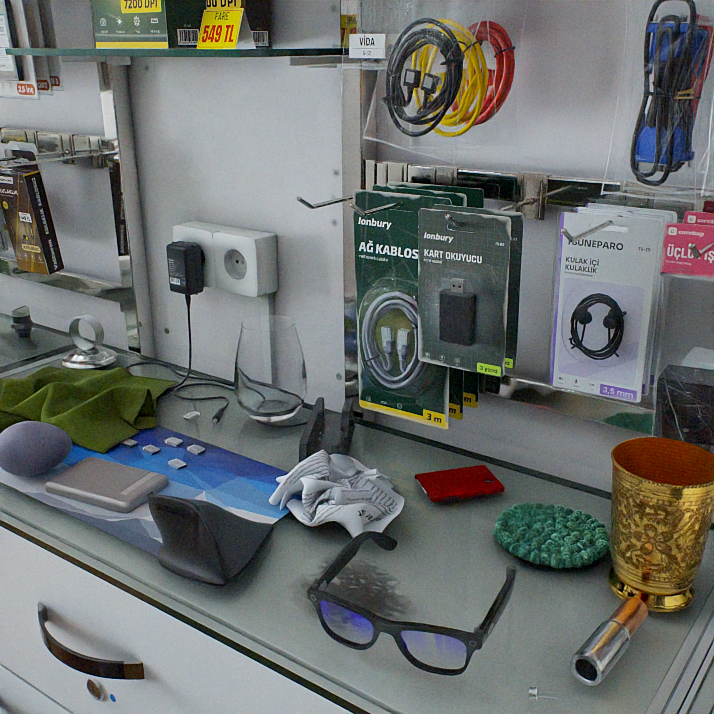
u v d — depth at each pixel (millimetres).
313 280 1086
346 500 804
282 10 995
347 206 983
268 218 1101
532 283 904
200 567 730
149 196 1226
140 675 766
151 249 1257
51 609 838
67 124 1288
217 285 1134
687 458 716
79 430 979
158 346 1313
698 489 648
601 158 823
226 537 735
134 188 1225
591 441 916
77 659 774
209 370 1258
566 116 831
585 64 806
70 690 862
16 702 948
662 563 677
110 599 765
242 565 734
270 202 1091
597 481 926
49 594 831
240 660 673
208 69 1089
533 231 886
